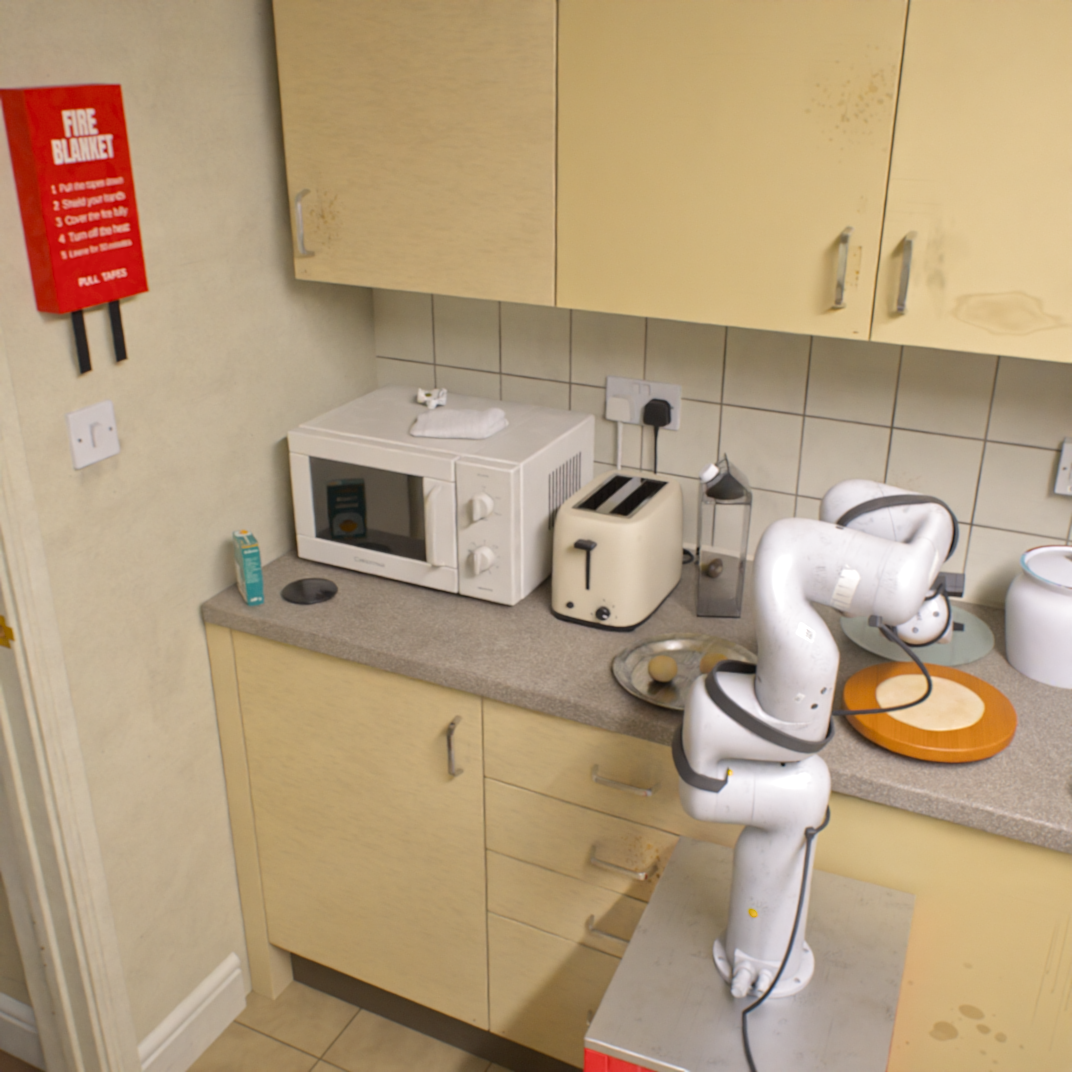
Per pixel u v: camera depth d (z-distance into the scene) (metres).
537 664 1.810
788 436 2.050
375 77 1.800
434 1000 2.141
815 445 2.033
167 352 1.851
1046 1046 1.588
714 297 1.684
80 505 1.745
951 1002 1.632
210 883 2.203
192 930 2.179
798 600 1.212
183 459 1.928
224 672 2.070
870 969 1.460
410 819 1.994
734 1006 1.405
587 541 1.841
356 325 2.304
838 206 1.560
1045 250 1.467
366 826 2.051
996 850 1.515
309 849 2.145
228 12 1.837
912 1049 1.692
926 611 1.493
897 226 1.536
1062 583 1.699
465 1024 2.220
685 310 1.711
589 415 2.115
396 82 1.787
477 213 1.806
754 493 2.118
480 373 2.289
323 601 2.004
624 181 1.681
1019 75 1.410
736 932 1.426
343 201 1.908
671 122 1.620
